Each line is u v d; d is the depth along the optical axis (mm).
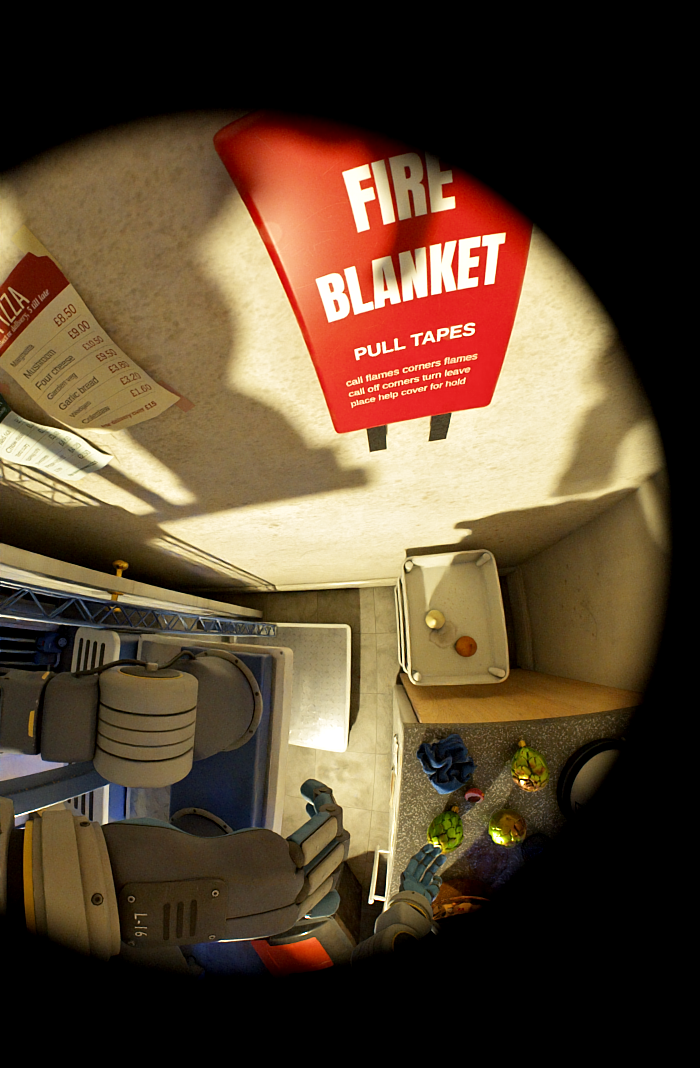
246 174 95
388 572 1146
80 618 2494
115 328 227
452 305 149
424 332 175
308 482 495
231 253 165
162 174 111
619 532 405
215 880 72
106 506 630
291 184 98
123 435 388
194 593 1870
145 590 855
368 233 118
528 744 342
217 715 335
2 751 201
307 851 88
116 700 248
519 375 220
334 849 100
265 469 464
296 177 94
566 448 301
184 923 61
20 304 184
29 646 4109
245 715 358
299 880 78
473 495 480
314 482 494
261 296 199
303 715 1201
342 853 100
